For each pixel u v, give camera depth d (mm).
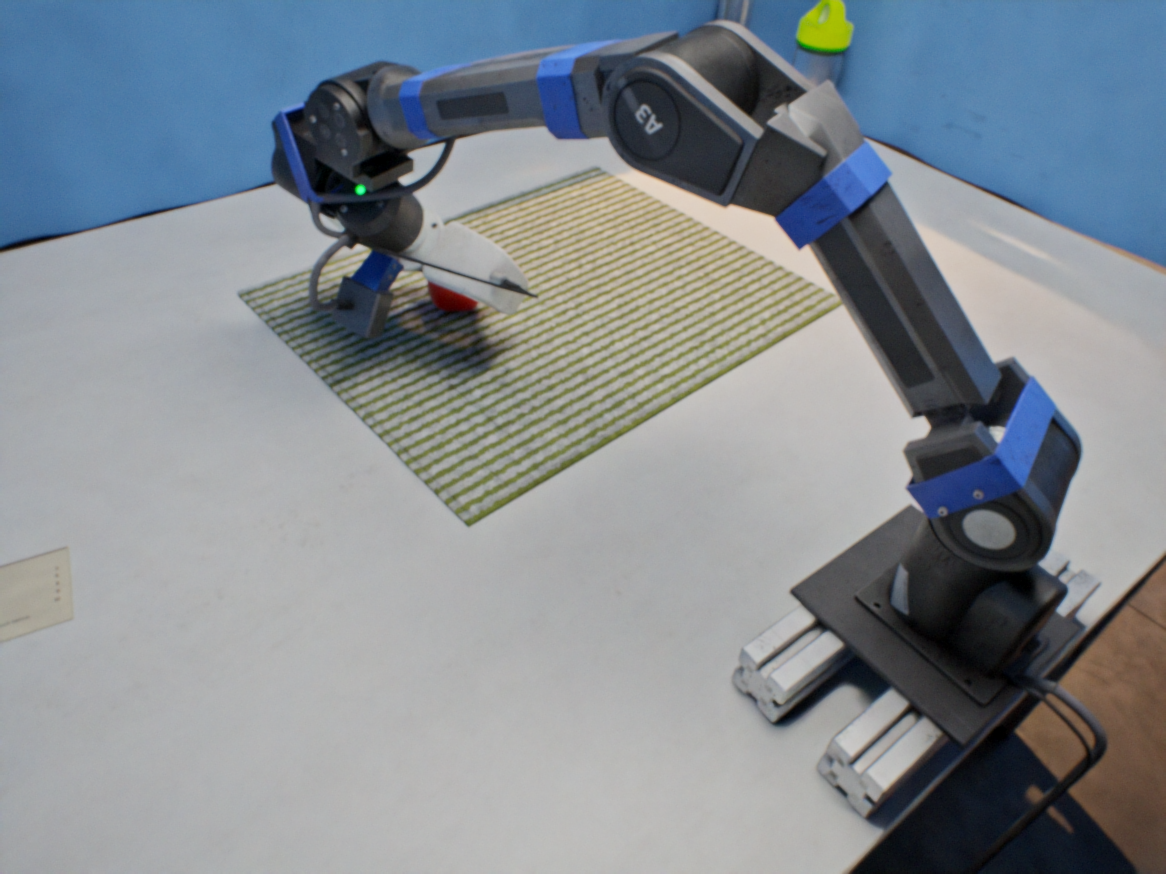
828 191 404
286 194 1012
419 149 1208
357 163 596
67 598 570
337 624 567
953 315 429
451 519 642
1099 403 793
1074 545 657
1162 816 1353
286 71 968
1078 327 889
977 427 415
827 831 482
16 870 444
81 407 713
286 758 497
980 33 1051
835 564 571
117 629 555
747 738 522
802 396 777
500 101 494
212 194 989
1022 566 441
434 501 655
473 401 740
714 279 913
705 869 463
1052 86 1012
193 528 622
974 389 426
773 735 525
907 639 523
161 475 660
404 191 627
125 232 927
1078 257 1002
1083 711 485
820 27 1113
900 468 712
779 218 424
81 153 883
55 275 858
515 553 621
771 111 455
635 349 810
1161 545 662
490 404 739
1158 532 672
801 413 759
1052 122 1028
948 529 453
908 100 1176
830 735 527
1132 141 959
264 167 1019
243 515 634
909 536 593
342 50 988
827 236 418
